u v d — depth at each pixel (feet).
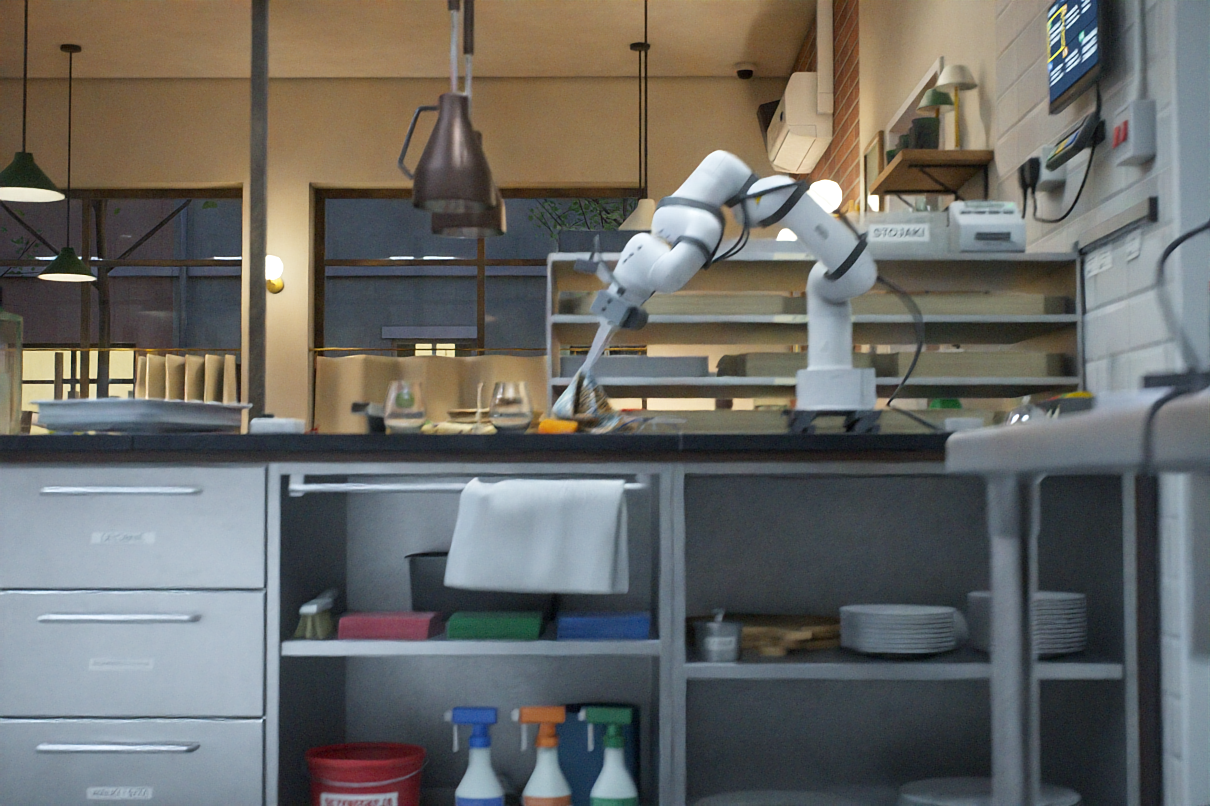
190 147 28.959
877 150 18.889
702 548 11.790
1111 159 10.294
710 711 11.736
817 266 10.009
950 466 5.296
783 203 9.516
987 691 11.733
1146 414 3.131
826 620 10.819
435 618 9.830
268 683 9.368
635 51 27.277
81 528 9.414
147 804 9.340
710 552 11.788
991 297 10.887
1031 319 10.859
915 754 11.715
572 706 11.353
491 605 10.791
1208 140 8.956
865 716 11.729
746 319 10.867
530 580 9.138
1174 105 9.010
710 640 9.524
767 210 9.570
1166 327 9.280
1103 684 9.777
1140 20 9.601
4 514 9.420
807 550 11.786
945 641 9.708
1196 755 8.802
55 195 19.517
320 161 28.937
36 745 9.358
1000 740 5.089
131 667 9.375
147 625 9.387
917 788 10.274
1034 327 11.237
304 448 9.331
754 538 11.791
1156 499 9.452
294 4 24.609
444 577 10.789
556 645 9.436
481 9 24.874
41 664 9.379
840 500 11.801
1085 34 10.271
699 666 9.427
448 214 12.439
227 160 28.946
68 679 9.374
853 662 9.529
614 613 9.954
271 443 9.333
